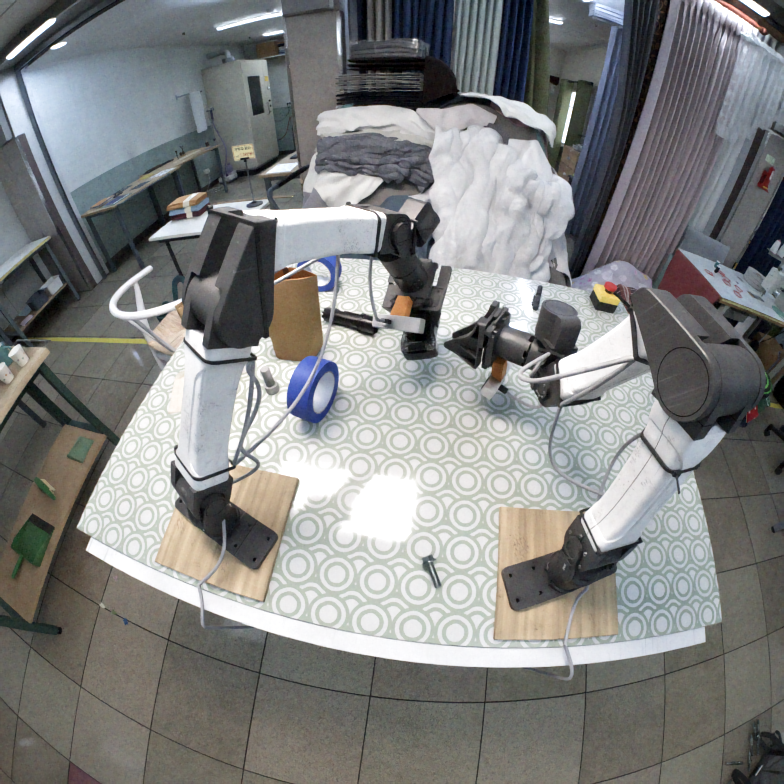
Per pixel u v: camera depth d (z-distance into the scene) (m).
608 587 0.409
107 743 0.612
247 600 0.417
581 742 0.727
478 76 1.231
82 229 2.310
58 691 0.689
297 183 4.226
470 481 0.546
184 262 2.822
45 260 2.315
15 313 2.101
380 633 0.397
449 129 1.168
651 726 0.695
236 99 3.675
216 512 0.394
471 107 1.100
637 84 1.089
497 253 1.370
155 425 0.607
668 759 0.564
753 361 0.168
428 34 1.076
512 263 1.321
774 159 0.930
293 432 0.605
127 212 2.992
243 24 2.441
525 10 0.914
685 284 1.589
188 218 1.717
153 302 2.411
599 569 0.364
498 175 1.158
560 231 1.209
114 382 1.848
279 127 5.288
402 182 1.319
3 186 1.525
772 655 0.688
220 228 0.269
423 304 0.570
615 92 1.873
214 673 0.926
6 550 0.884
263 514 0.497
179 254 2.952
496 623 0.394
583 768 0.649
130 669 0.864
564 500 0.517
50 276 2.473
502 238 1.245
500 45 1.092
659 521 0.475
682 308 0.204
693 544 0.437
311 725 0.837
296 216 0.296
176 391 0.657
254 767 0.698
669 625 0.357
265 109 4.304
